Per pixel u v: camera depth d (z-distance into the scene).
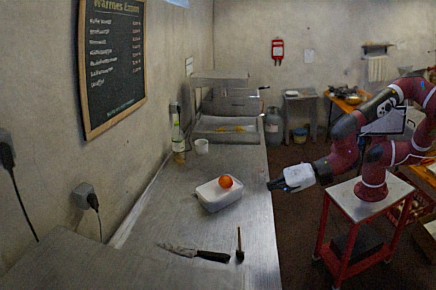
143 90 1.012
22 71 0.371
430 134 0.634
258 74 3.170
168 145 1.282
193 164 1.165
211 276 0.245
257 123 1.690
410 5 3.244
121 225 0.548
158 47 1.292
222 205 0.791
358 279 0.655
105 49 0.735
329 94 2.860
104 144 0.656
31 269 0.134
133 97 0.905
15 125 0.311
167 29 1.456
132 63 0.932
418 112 1.362
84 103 0.571
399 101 0.693
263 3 3.298
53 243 0.214
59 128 0.458
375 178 0.835
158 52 1.288
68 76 0.542
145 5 1.088
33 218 0.249
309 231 1.207
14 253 0.156
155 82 1.206
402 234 0.915
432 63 3.102
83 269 0.185
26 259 0.147
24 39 0.392
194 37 2.176
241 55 3.209
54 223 0.301
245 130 1.671
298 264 0.883
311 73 3.155
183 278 0.231
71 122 0.515
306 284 0.702
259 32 3.245
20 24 0.382
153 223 0.632
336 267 0.700
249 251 0.528
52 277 0.140
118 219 0.580
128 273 0.213
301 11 3.271
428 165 0.947
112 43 0.785
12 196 0.226
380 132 0.907
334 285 0.612
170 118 1.381
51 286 0.123
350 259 0.690
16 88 0.342
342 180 1.844
